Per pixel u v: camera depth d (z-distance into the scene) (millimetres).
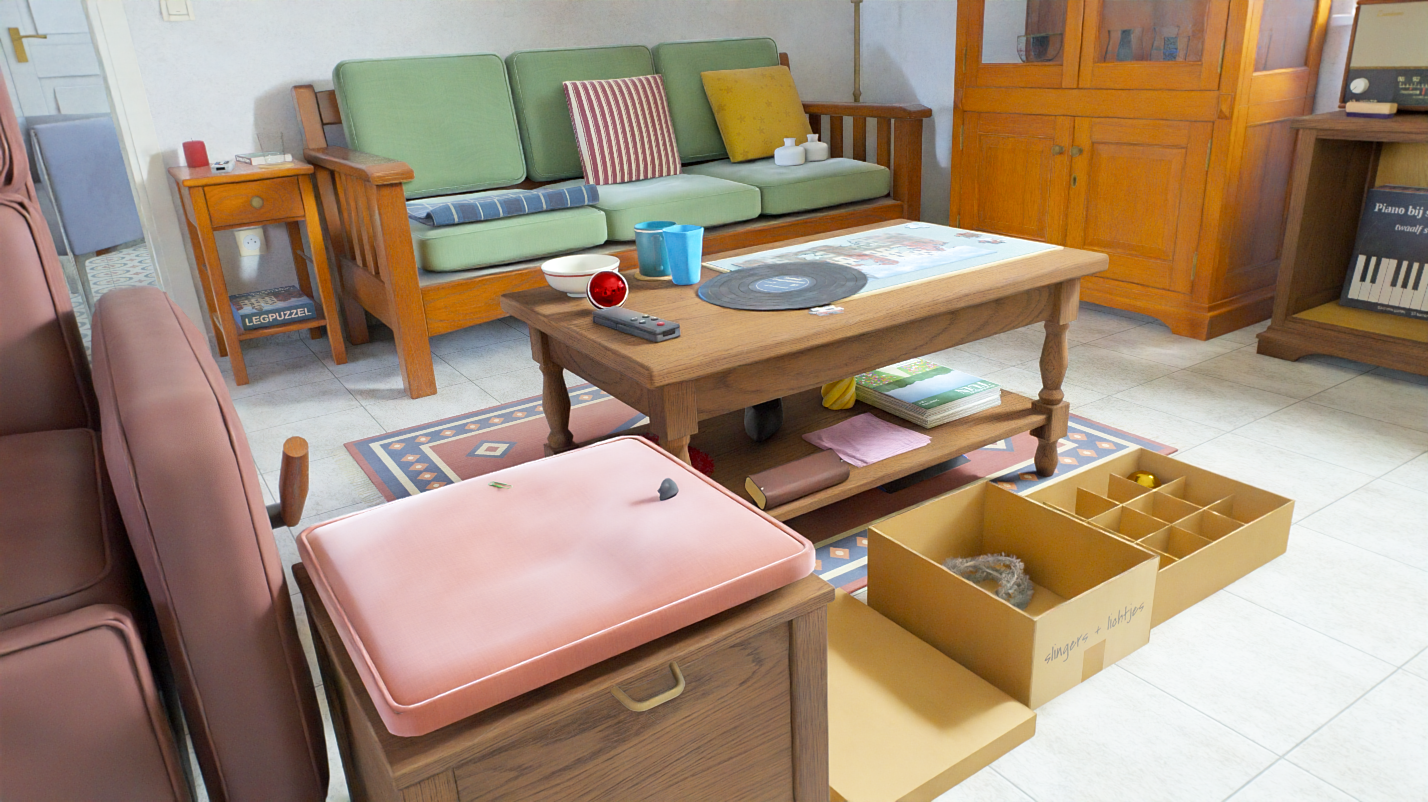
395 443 2327
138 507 867
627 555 944
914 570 1452
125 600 940
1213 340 2755
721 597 899
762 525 994
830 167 3329
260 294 3043
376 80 2970
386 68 2988
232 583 915
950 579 1388
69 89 4717
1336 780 1179
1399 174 2602
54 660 845
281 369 2955
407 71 3018
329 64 3097
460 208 2607
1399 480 1900
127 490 870
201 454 873
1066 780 1200
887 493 1942
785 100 3606
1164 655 1423
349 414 2554
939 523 1617
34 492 1066
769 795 1026
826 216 3260
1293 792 1165
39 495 1059
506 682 793
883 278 1697
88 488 1105
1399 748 1224
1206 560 1519
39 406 1318
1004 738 1236
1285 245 2516
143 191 2911
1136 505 1727
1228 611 1518
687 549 936
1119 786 1187
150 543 880
